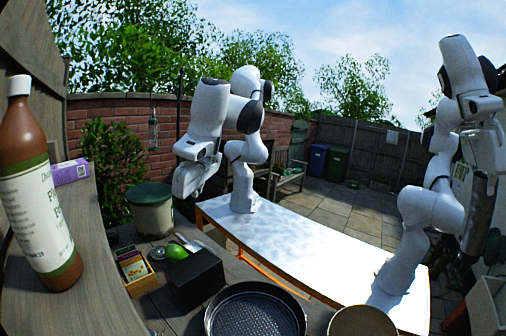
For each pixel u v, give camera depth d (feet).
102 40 3.054
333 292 1.528
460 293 2.391
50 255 0.230
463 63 0.428
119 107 3.546
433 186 1.342
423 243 1.191
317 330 1.065
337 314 0.947
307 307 1.320
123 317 0.298
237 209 3.076
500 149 0.289
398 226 7.518
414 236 1.255
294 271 1.856
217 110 1.167
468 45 0.350
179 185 1.189
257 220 2.912
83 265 0.398
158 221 1.920
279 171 8.771
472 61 0.367
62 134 2.226
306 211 8.955
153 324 0.917
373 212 9.129
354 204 10.140
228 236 2.558
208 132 1.222
